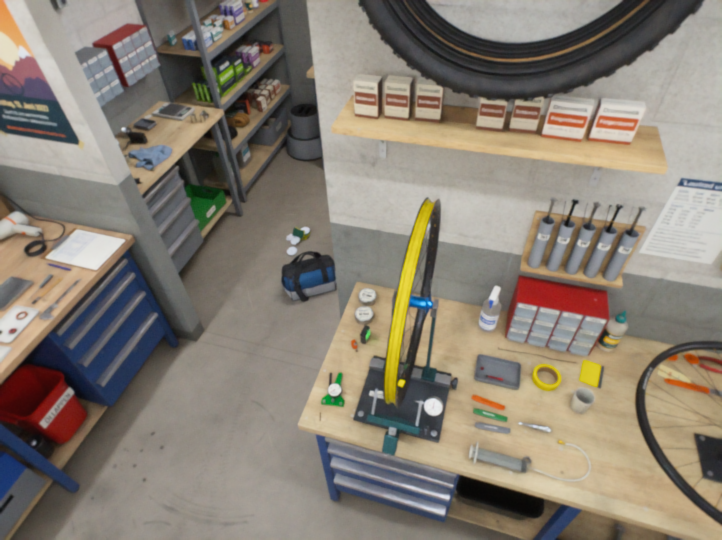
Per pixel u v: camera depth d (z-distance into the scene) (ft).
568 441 5.050
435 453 4.995
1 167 7.294
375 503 7.374
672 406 5.301
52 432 7.282
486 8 3.859
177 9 10.836
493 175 4.920
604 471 4.826
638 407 4.674
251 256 11.368
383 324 6.210
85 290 6.800
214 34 10.480
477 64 3.565
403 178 5.273
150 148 9.332
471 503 6.657
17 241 7.486
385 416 4.882
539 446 5.020
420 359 5.815
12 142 6.793
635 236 4.826
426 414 5.256
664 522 4.492
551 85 3.286
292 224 12.165
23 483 6.812
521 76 3.345
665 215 4.678
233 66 11.496
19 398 7.415
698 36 3.592
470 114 4.365
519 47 3.784
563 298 5.503
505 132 4.123
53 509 7.473
